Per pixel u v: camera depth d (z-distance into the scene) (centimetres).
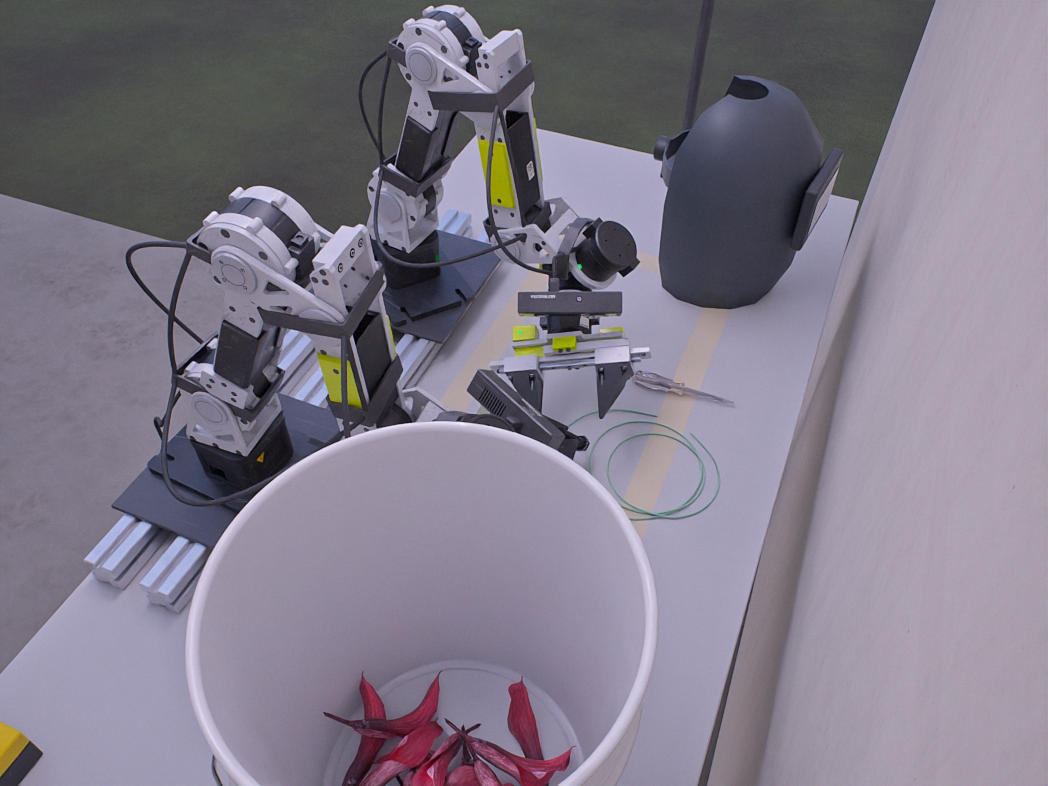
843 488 96.1
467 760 82.5
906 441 69.0
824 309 129.9
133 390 229.0
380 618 81.2
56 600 186.9
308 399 112.4
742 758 117.3
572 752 84.7
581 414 115.3
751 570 99.1
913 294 87.4
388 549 74.8
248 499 98.7
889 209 136.2
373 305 78.8
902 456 68.8
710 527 103.1
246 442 94.6
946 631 44.6
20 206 284.8
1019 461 41.1
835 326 174.1
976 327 57.2
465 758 82.8
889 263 115.2
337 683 81.4
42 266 263.8
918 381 71.4
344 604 76.0
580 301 100.4
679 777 83.5
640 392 118.1
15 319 247.6
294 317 73.0
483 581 79.9
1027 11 72.5
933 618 47.6
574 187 151.5
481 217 145.3
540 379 106.9
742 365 121.7
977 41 95.9
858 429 98.0
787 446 111.7
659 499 105.8
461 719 86.6
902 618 54.2
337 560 71.7
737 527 103.1
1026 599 35.4
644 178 153.5
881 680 54.9
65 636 93.2
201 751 85.0
